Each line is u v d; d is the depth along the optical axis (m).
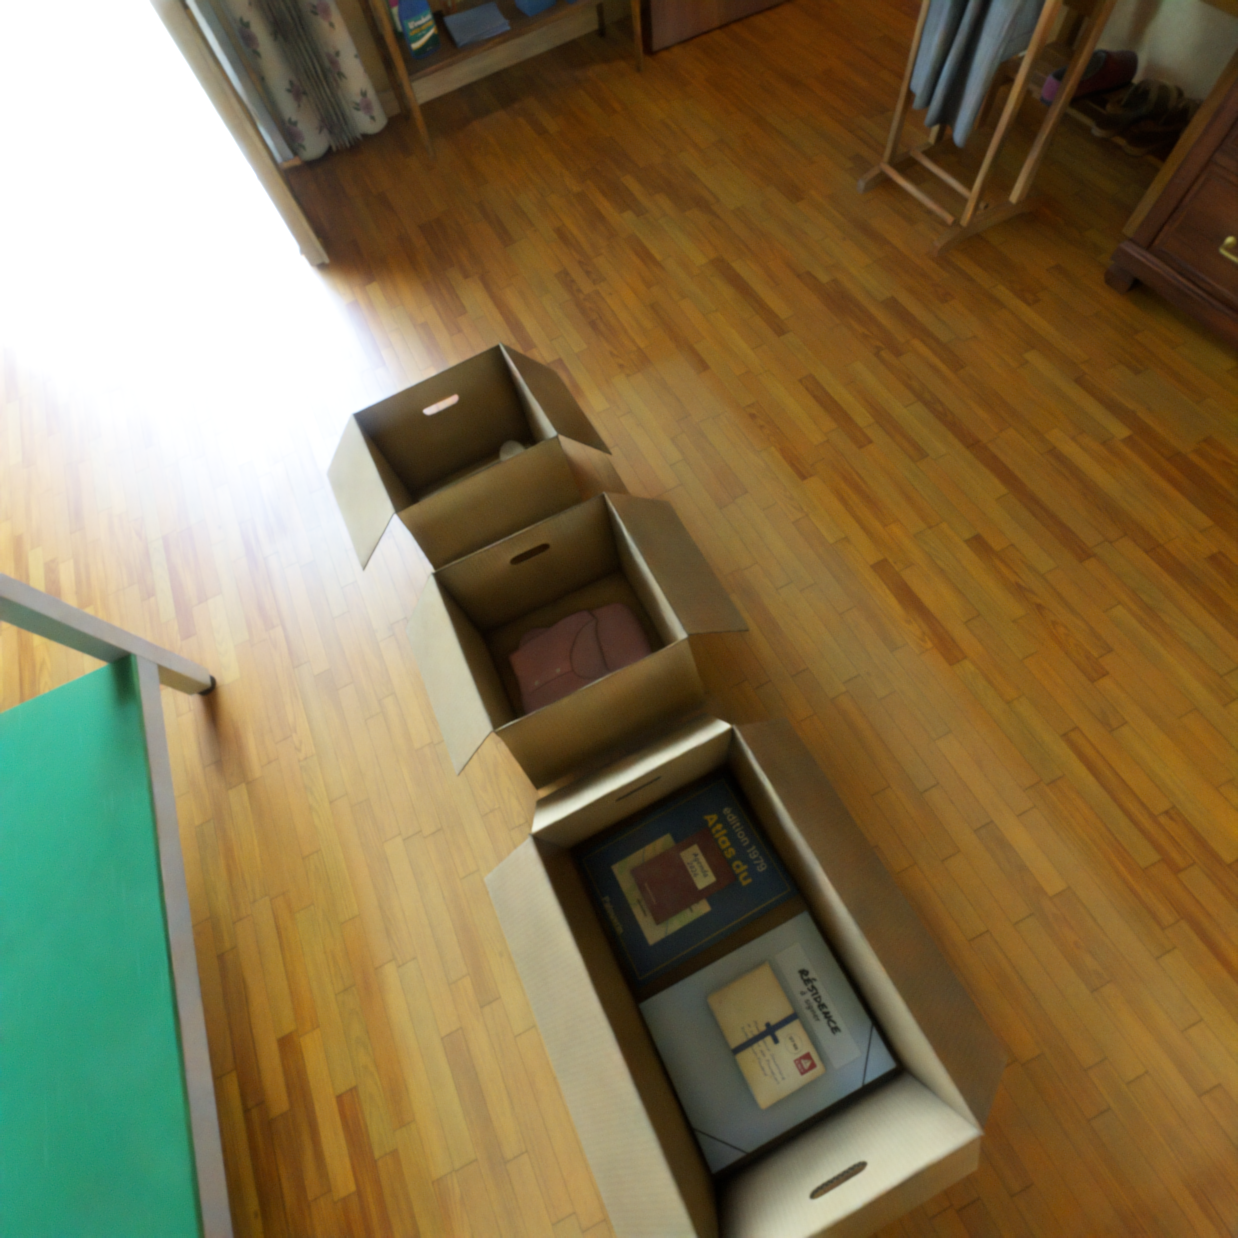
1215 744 1.103
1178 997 0.967
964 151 1.815
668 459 1.508
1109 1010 0.972
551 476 1.245
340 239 2.037
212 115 2.478
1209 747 1.102
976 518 1.339
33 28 3.058
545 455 1.217
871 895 0.869
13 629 1.560
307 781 1.296
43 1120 0.891
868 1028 0.964
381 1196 0.997
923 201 1.664
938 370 1.510
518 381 1.335
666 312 1.709
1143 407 1.395
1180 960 0.985
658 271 1.779
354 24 2.061
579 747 1.061
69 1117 0.888
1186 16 1.536
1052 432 1.400
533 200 1.987
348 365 1.790
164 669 1.278
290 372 1.810
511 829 1.203
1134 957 0.995
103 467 1.752
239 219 2.160
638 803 1.101
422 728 1.311
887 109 1.939
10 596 0.989
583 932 0.917
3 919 1.018
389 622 1.426
